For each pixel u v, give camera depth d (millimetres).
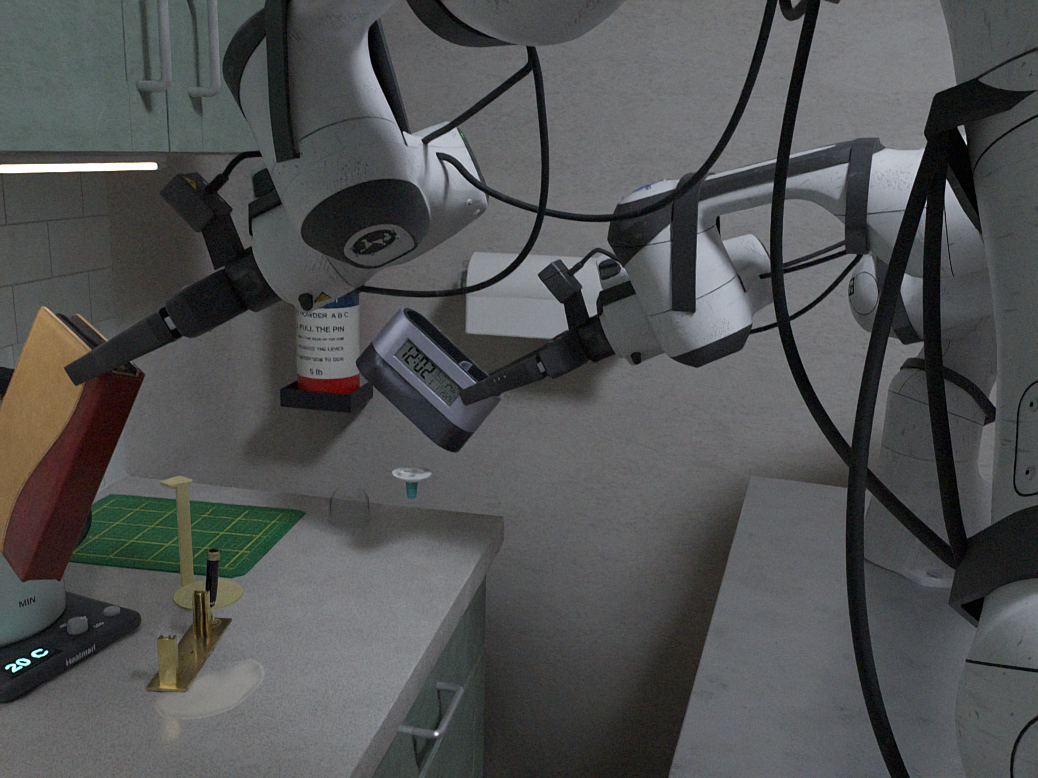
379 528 1293
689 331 896
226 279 748
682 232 870
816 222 1503
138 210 1446
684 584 1688
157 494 1392
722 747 794
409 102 1593
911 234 307
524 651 1784
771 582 1104
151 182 1474
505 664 1799
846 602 1060
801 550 1197
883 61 1431
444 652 1164
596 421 1653
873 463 1571
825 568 1146
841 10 1427
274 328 1739
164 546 1208
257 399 1779
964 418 1098
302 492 1804
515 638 1782
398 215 640
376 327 1697
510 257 1521
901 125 1446
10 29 726
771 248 409
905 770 295
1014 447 295
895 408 1137
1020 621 251
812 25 388
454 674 1225
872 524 1177
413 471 1145
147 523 1279
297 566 1170
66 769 782
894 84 1435
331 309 1581
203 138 1005
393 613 1060
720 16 1464
